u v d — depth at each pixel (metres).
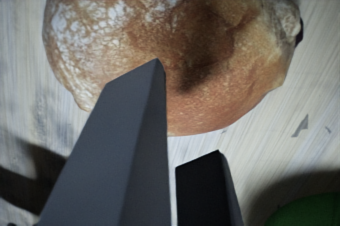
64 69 0.153
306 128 0.204
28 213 0.367
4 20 0.228
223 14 0.132
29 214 0.368
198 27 0.132
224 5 0.131
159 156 0.075
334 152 0.207
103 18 0.129
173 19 0.132
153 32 0.133
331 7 0.162
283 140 0.214
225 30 0.133
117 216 0.054
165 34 0.133
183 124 0.154
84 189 0.065
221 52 0.134
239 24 0.134
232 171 0.241
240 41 0.135
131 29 0.131
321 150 0.209
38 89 0.255
